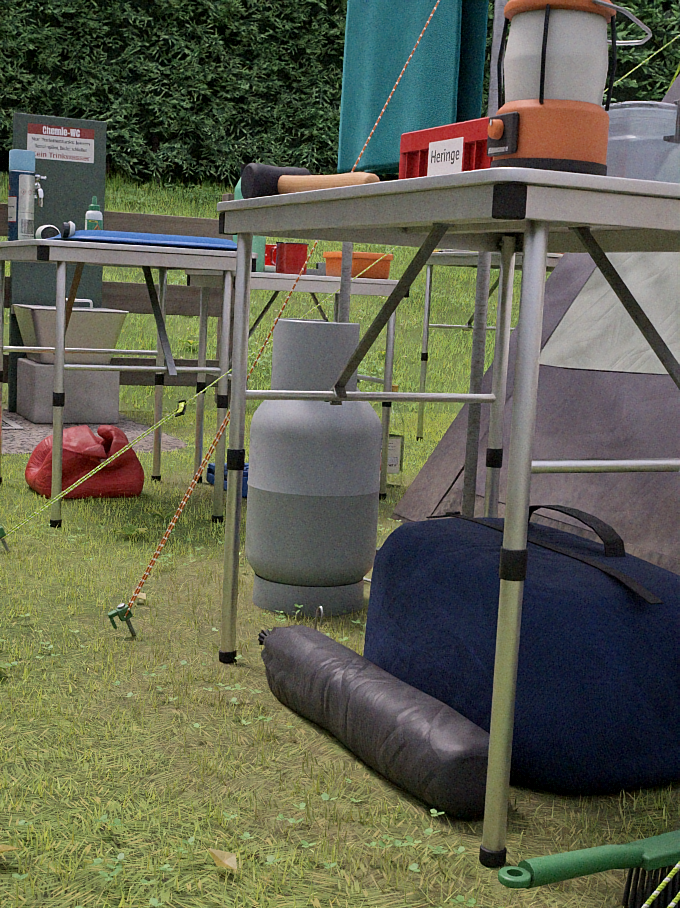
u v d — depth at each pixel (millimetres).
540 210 1143
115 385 4857
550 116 1173
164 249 2802
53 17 9667
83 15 9650
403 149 1891
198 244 2838
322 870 1226
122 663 1794
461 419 3144
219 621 2111
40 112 9693
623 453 2527
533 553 1564
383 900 1171
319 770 1480
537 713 1417
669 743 1457
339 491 2139
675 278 2681
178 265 2832
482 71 2166
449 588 1563
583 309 2978
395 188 1304
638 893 1177
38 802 1349
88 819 1313
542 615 1428
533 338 1185
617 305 2854
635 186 1166
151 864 1219
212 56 10100
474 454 2192
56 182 5056
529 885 1085
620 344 2748
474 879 1223
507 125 1191
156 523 2935
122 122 9922
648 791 1468
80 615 2103
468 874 1233
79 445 3295
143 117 10088
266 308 3353
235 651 1885
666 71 11624
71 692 1711
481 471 2949
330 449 2124
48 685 1736
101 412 4849
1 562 2458
